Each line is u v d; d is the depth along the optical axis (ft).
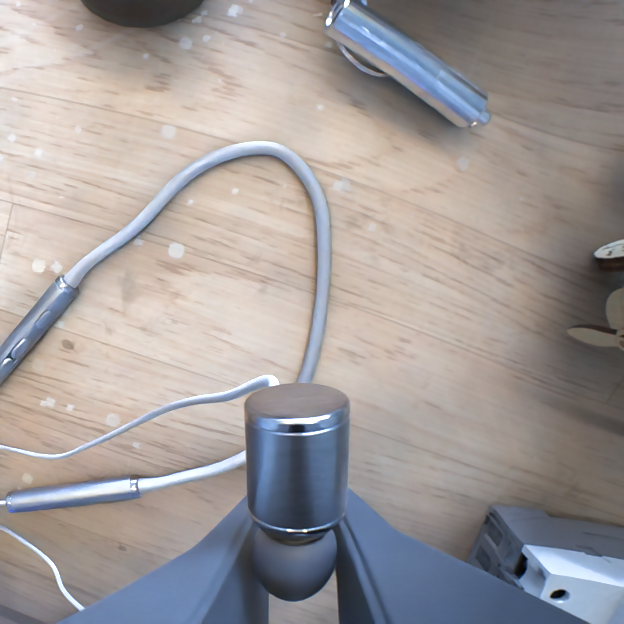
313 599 0.723
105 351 0.720
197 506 0.738
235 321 0.660
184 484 0.736
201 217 0.640
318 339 0.620
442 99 0.462
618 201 0.477
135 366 0.713
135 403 0.726
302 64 0.556
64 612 0.856
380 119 0.545
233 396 0.338
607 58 0.450
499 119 0.496
